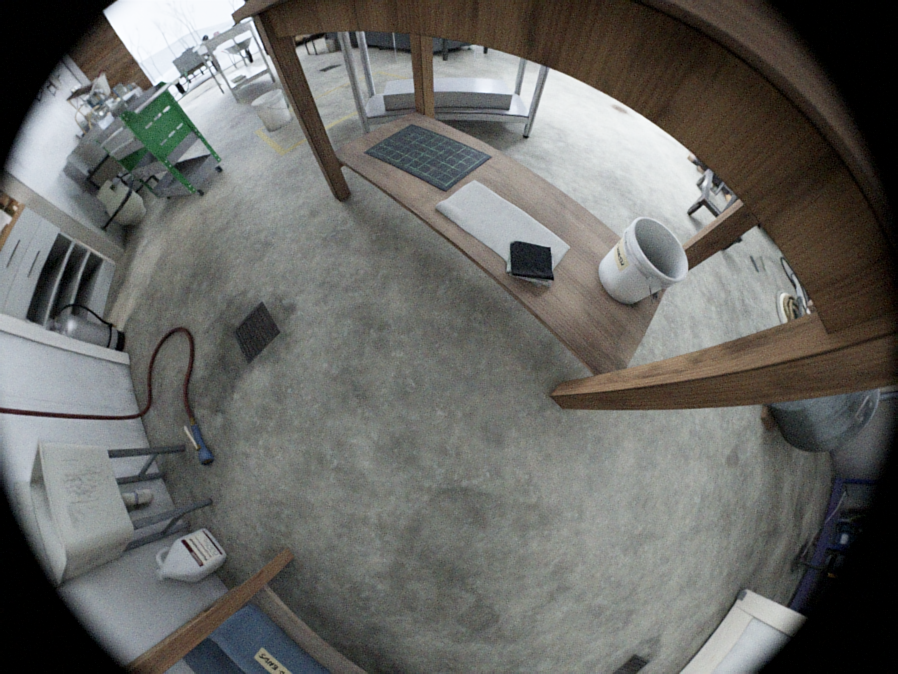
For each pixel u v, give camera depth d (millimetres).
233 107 1675
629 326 614
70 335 457
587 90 1612
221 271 931
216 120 1604
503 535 630
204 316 860
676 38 62
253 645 239
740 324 850
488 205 735
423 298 876
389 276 904
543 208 740
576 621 488
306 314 859
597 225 726
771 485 549
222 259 954
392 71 1627
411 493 678
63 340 391
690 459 667
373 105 1109
